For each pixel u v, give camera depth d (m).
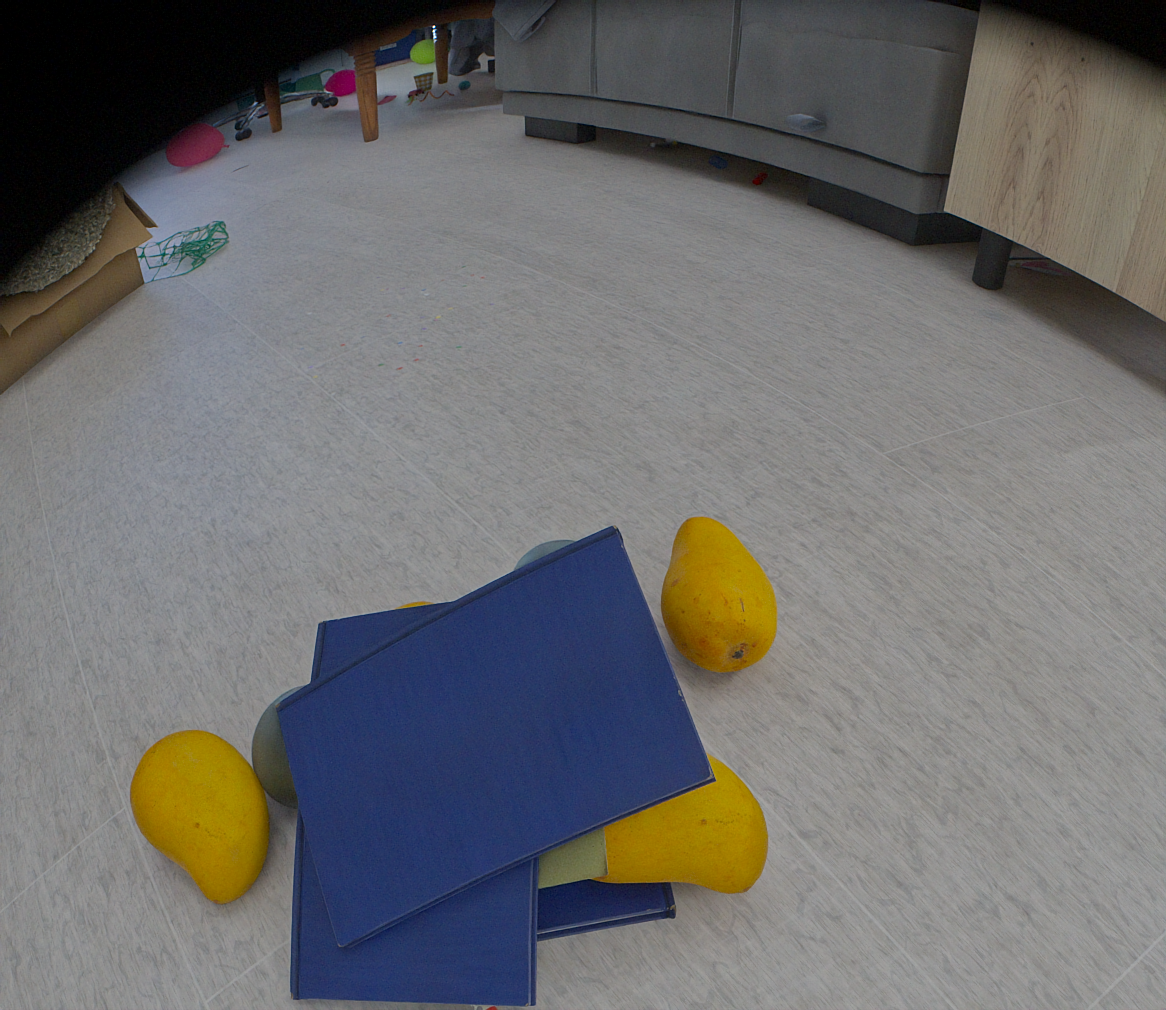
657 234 0.875
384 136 1.332
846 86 0.702
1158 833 0.515
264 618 0.554
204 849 0.429
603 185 0.993
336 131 1.466
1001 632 0.573
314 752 0.416
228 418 0.680
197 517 0.609
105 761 0.503
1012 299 0.848
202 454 0.653
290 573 0.573
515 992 0.418
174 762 0.426
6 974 0.439
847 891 0.484
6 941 0.448
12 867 0.468
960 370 0.737
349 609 0.557
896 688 0.544
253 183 1.224
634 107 0.956
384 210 0.977
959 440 0.675
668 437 0.648
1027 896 0.490
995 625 0.575
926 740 0.529
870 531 0.608
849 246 0.885
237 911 0.463
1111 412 0.735
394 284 0.810
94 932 0.453
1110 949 0.481
